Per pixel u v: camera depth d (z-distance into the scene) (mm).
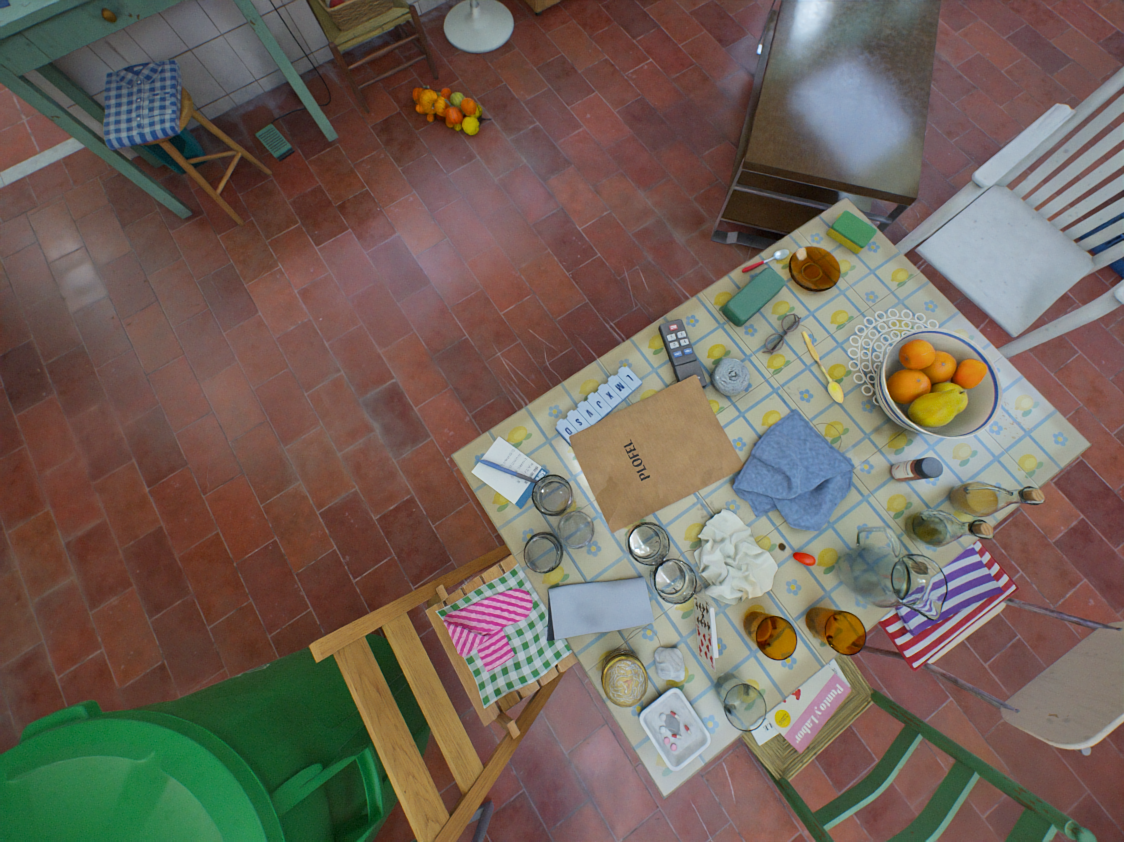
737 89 2135
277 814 740
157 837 705
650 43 2211
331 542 1642
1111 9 2233
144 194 2025
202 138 2098
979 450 948
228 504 1680
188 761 730
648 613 863
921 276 1050
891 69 1591
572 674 1527
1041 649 1530
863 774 1447
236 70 2029
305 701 1020
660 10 2264
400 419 1754
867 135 1522
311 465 1713
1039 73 2139
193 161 1881
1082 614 1556
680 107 2112
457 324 1851
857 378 990
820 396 981
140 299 1895
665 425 968
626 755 1467
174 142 1916
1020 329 1372
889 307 1032
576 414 949
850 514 919
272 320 1864
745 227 1949
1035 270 1430
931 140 2051
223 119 2124
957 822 1412
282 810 757
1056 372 1772
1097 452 1693
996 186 1499
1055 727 810
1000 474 936
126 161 1709
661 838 1410
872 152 1505
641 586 870
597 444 957
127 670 1545
